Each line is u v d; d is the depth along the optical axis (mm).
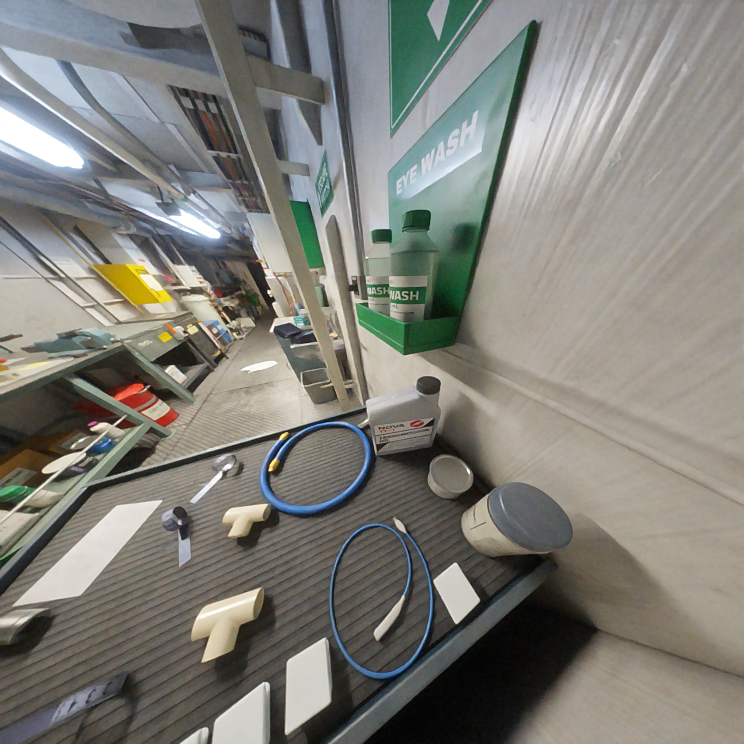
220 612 215
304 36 392
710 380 108
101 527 312
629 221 114
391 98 242
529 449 235
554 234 146
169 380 1637
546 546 159
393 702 171
